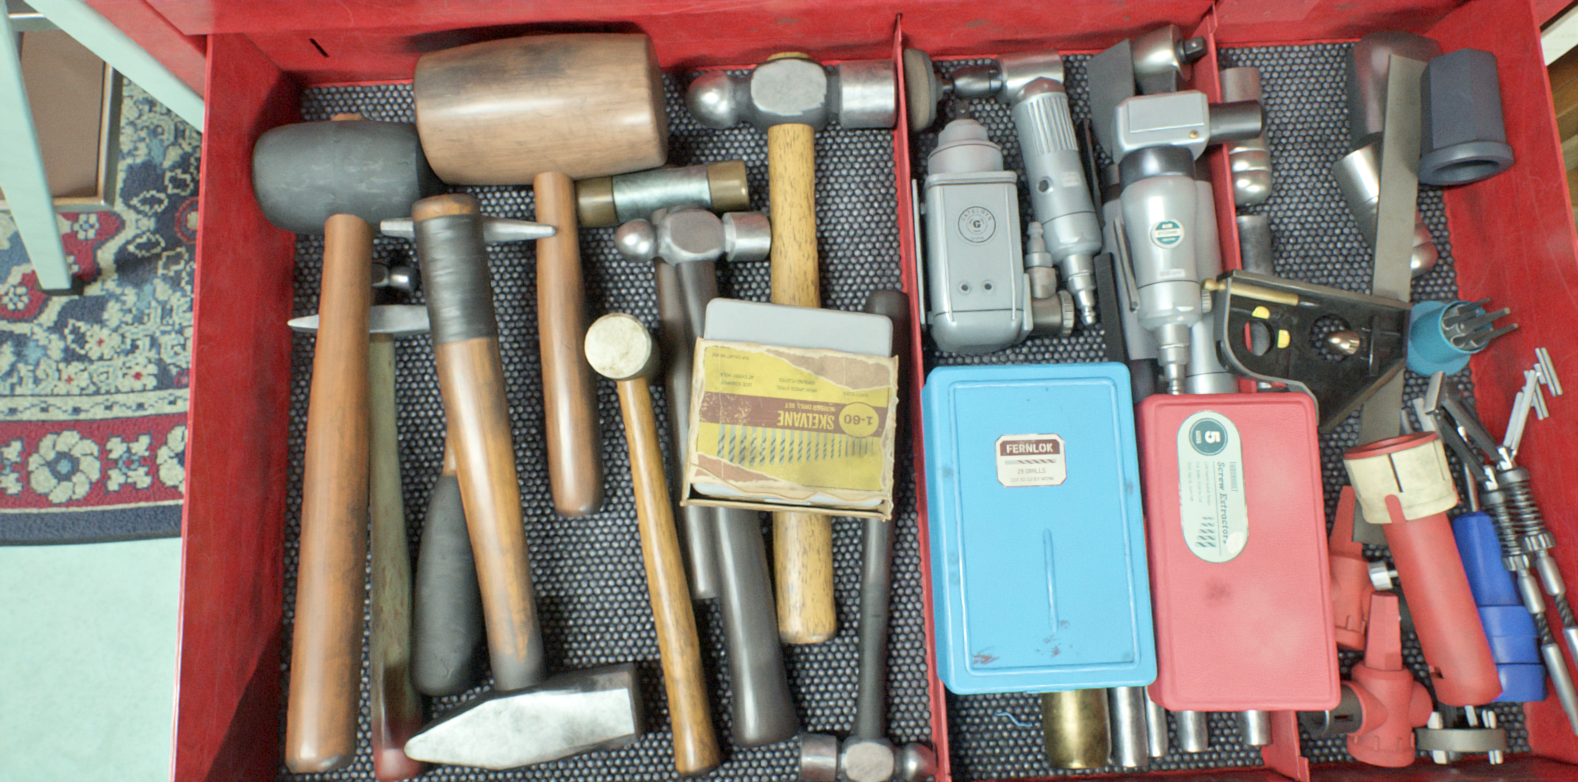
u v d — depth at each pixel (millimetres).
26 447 1110
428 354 666
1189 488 579
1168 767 625
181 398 1119
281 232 669
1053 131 654
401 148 623
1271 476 578
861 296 674
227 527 590
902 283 676
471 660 612
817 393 602
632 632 638
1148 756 627
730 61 696
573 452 623
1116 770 625
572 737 586
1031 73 664
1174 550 574
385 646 613
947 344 636
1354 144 682
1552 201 593
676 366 643
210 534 573
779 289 647
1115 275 646
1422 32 702
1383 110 664
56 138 935
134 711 1072
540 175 635
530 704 585
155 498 1101
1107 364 581
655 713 630
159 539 1099
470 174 634
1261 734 612
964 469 566
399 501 632
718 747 609
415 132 634
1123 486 569
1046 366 579
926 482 609
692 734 596
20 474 1105
